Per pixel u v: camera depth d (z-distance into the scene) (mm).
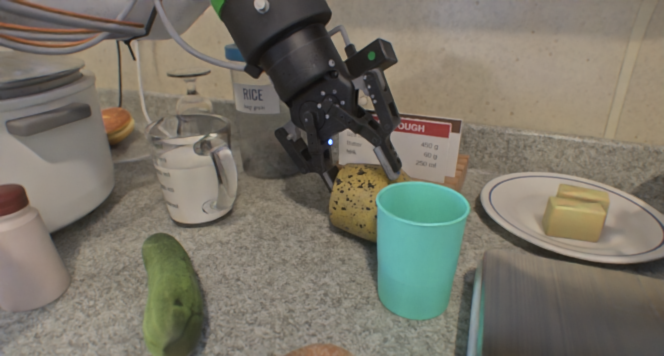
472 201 528
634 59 491
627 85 505
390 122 362
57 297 355
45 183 402
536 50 537
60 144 409
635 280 295
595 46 505
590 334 248
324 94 384
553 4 507
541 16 518
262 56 374
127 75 860
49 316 335
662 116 504
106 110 761
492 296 286
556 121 562
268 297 361
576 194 446
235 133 772
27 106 370
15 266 325
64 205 425
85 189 448
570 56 522
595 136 548
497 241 441
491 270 313
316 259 413
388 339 315
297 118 409
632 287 288
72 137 423
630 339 243
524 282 299
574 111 547
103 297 360
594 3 487
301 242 442
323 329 325
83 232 464
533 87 557
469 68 581
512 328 257
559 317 264
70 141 421
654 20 471
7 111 358
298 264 405
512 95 572
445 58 589
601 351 235
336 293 365
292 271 395
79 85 426
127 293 366
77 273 392
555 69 536
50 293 349
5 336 315
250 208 516
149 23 400
